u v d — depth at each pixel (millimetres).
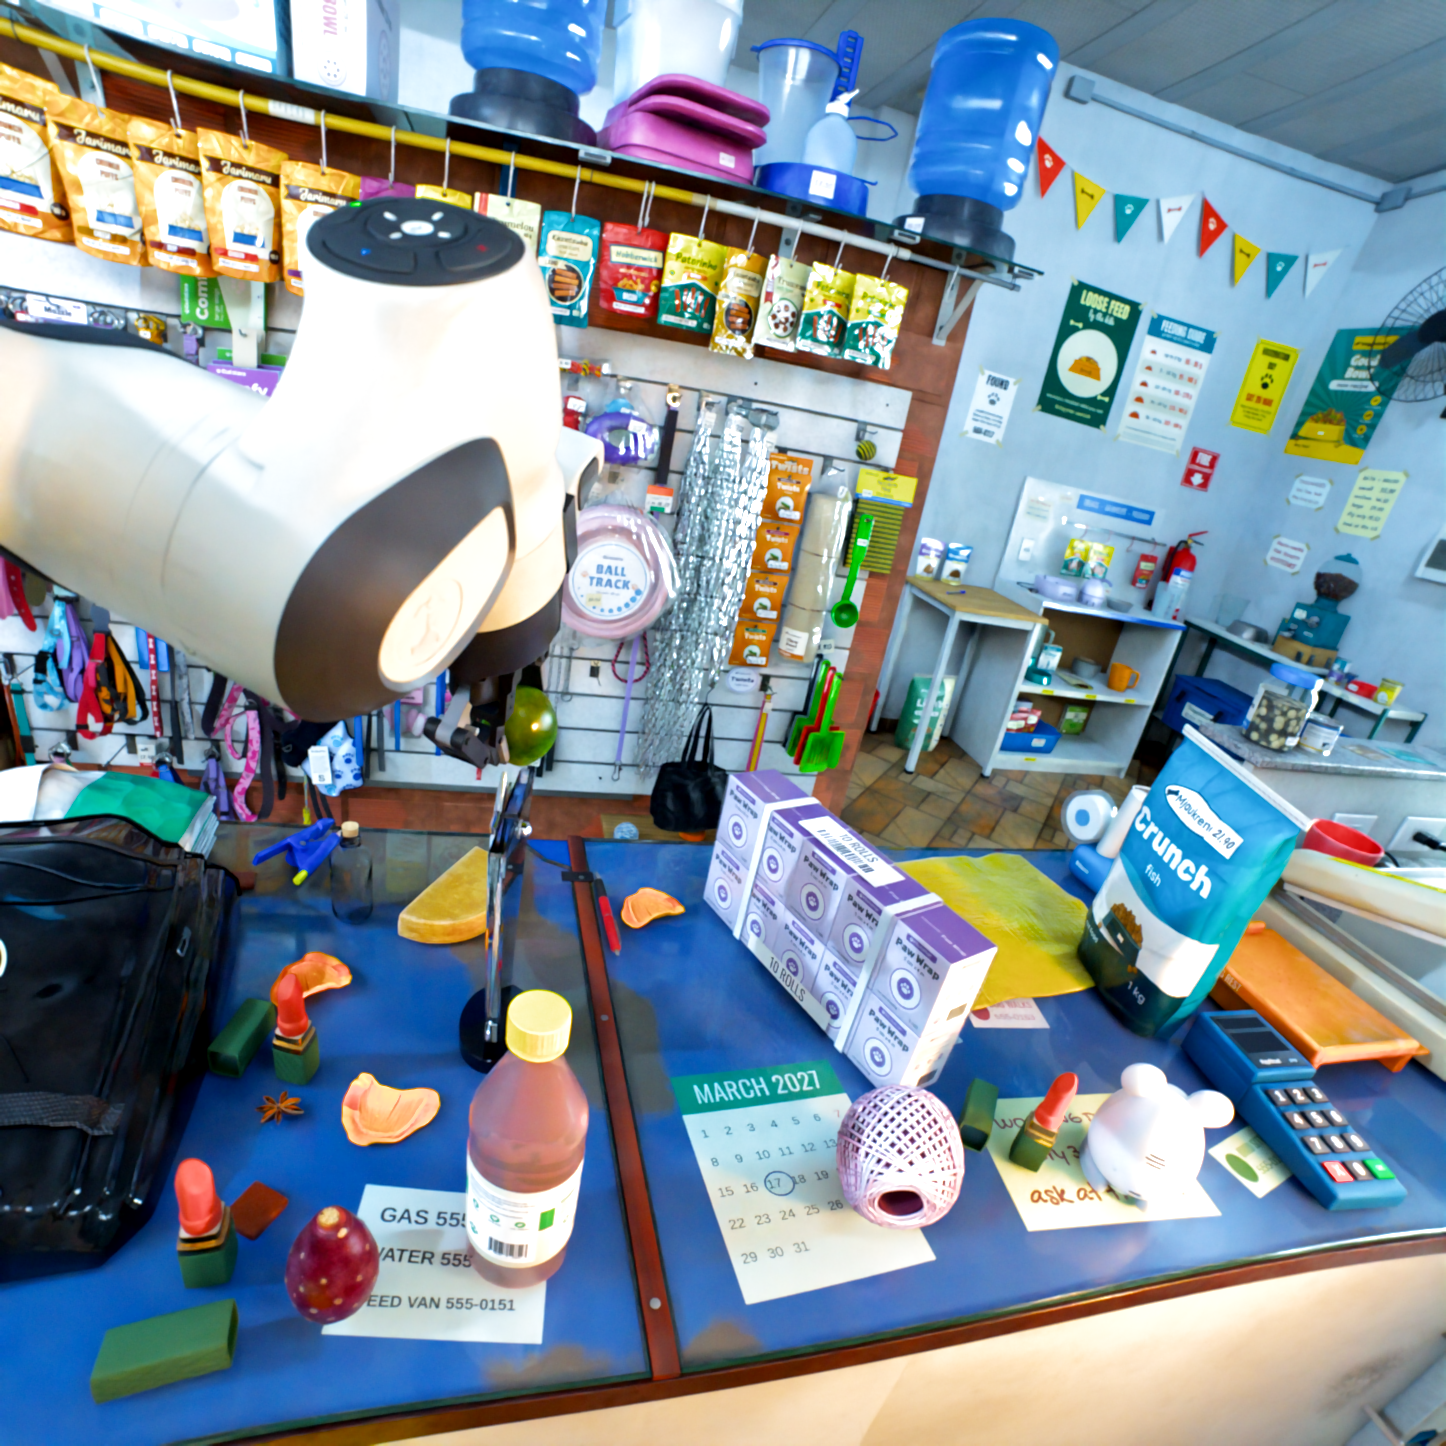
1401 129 2922
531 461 297
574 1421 455
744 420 1800
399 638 250
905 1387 574
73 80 1378
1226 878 695
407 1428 403
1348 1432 907
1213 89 2843
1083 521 3745
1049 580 3690
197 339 1530
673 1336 455
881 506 2024
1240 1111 693
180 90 1264
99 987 521
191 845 720
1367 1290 710
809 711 2195
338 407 223
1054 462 3600
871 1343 475
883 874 695
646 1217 528
